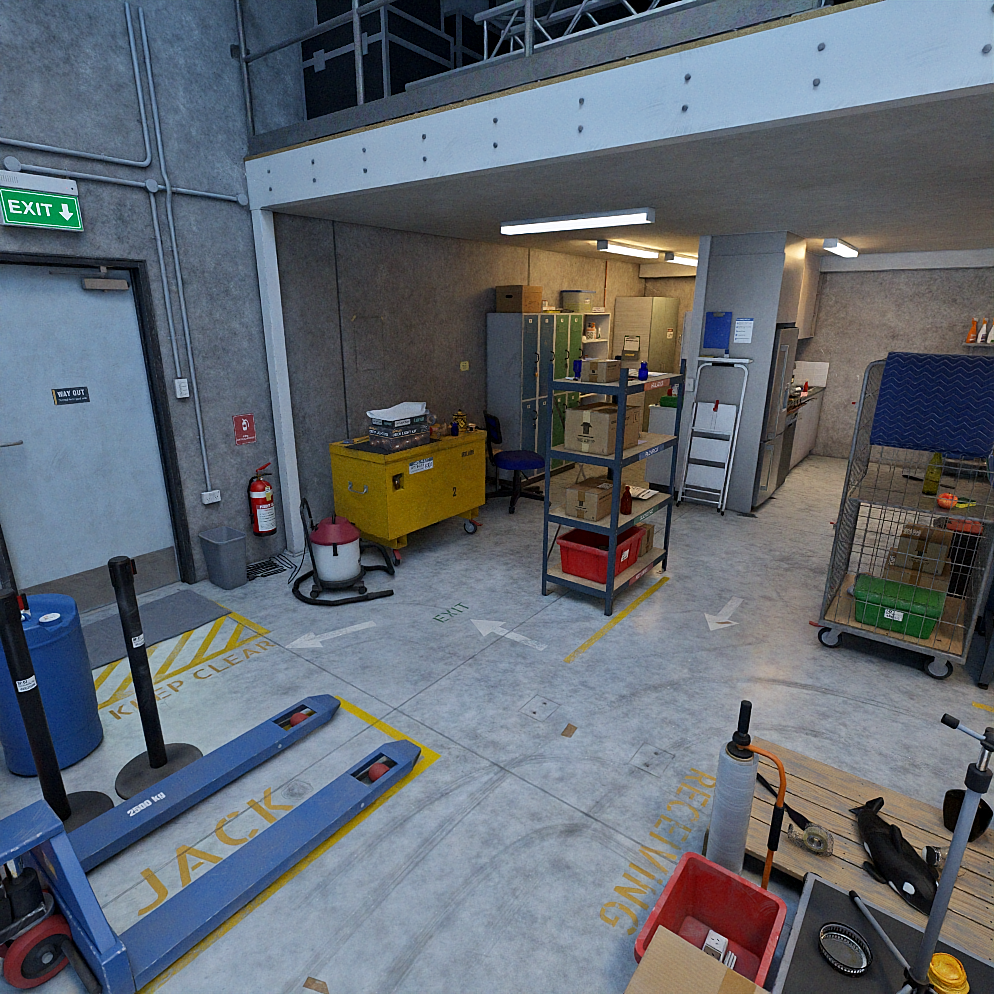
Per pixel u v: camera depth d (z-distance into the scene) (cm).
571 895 197.6
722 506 562.8
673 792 240.0
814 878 182.6
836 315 753.3
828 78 200.0
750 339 534.4
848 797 222.0
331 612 381.8
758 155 261.4
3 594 193.2
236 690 303.2
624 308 821.9
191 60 359.4
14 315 323.6
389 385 530.9
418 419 437.2
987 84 178.4
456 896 197.1
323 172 352.7
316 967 175.6
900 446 290.4
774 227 484.5
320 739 268.9
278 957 178.3
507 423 632.9
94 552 376.5
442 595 405.2
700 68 222.1
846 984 153.5
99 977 162.9
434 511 465.2
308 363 461.7
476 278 594.9
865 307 733.1
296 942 182.6
